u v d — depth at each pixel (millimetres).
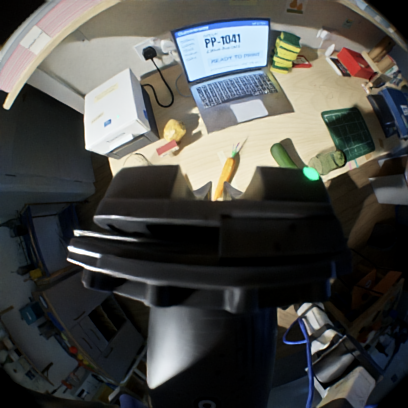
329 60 365
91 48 212
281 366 1425
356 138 402
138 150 471
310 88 409
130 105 299
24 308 439
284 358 1411
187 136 457
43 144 754
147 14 183
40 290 648
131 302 1499
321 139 422
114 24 170
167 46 329
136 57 346
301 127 426
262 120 436
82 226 1493
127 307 1510
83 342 676
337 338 131
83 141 1315
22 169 547
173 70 445
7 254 521
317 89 406
